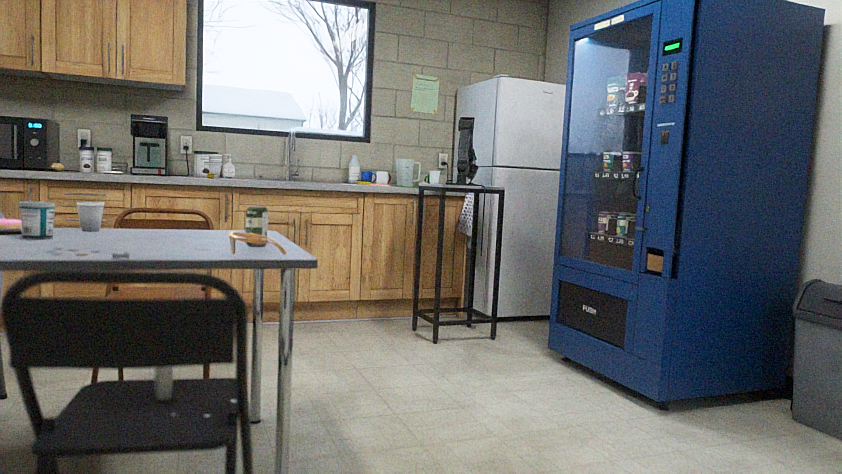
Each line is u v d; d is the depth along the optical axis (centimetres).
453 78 474.0
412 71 461.2
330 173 446.2
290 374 170.8
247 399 122.7
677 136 255.1
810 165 289.7
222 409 131.2
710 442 238.3
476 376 304.9
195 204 360.4
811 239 288.7
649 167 270.1
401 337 372.4
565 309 329.7
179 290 255.6
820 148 285.2
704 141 258.3
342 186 387.0
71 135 383.2
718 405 280.4
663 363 262.6
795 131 277.5
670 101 258.3
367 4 446.3
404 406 260.0
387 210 404.8
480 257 429.9
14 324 102.0
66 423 120.3
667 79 260.2
